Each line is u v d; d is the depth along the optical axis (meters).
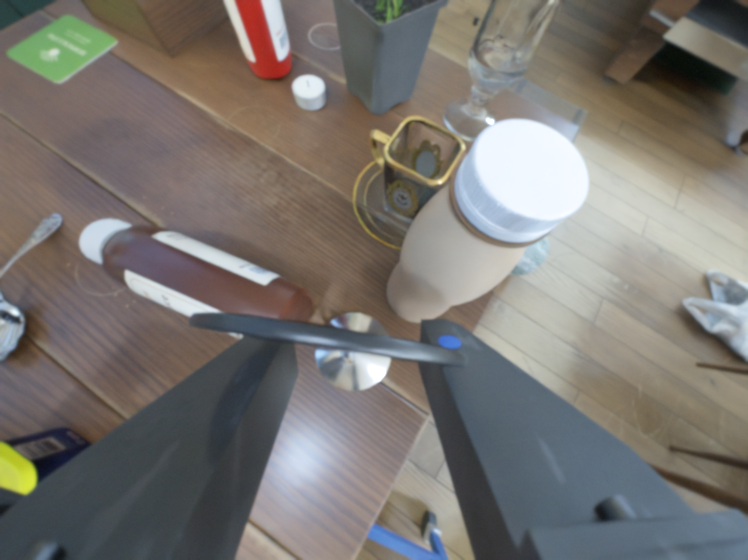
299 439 0.205
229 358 0.081
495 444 0.053
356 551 0.187
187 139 0.278
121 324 0.219
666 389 0.977
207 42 0.324
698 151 1.378
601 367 0.982
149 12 0.270
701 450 0.840
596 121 1.377
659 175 1.300
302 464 0.200
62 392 0.200
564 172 0.079
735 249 1.203
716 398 0.983
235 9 0.243
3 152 0.257
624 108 1.427
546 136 0.083
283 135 0.290
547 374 0.958
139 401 0.203
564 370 0.967
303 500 0.193
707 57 1.115
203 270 0.165
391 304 0.231
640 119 1.412
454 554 0.775
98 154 0.264
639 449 0.906
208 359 0.216
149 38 0.299
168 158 0.269
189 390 0.068
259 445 0.068
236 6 0.241
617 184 1.258
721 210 1.267
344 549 0.186
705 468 0.904
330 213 0.266
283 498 0.192
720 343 1.053
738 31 1.101
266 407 0.074
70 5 0.325
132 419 0.060
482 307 0.249
